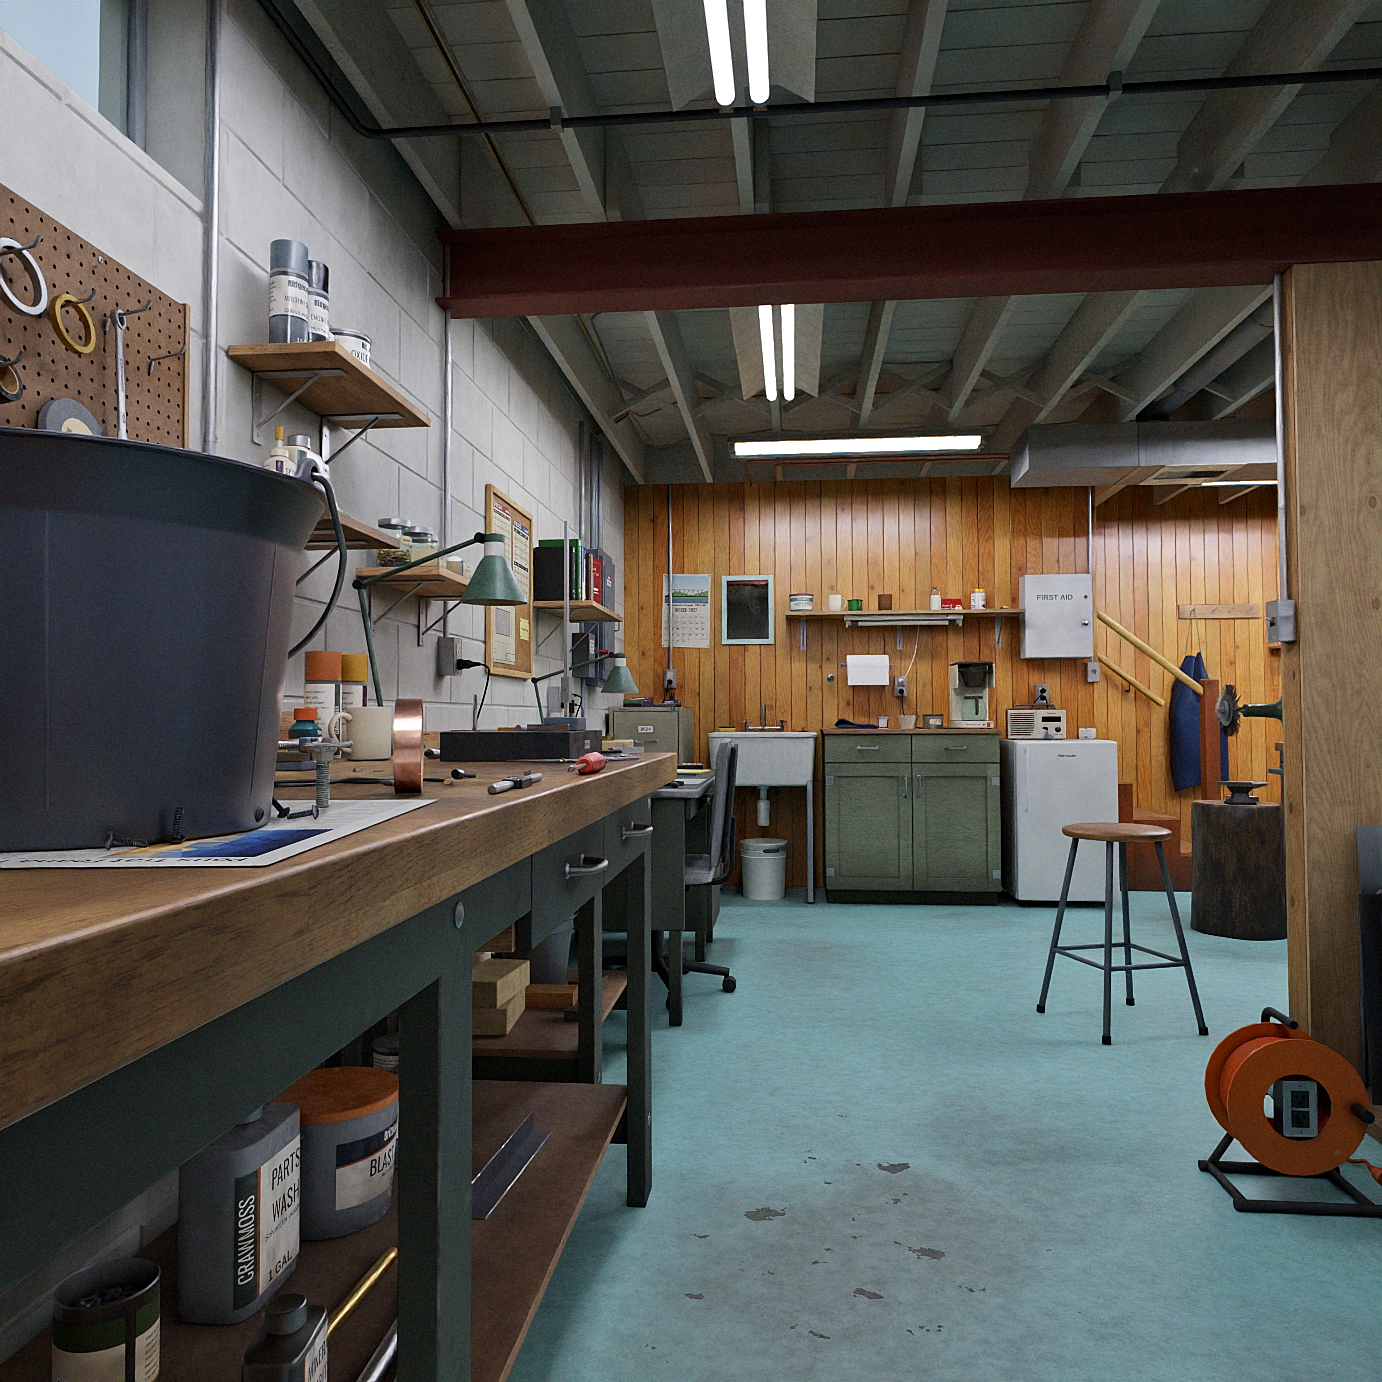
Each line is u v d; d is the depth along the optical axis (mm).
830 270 2870
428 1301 876
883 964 4079
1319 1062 2073
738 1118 2518
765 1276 1806
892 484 5966
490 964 2636
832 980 3833
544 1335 1635
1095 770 5243
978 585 5911
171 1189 1663
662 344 3821
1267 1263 1843
